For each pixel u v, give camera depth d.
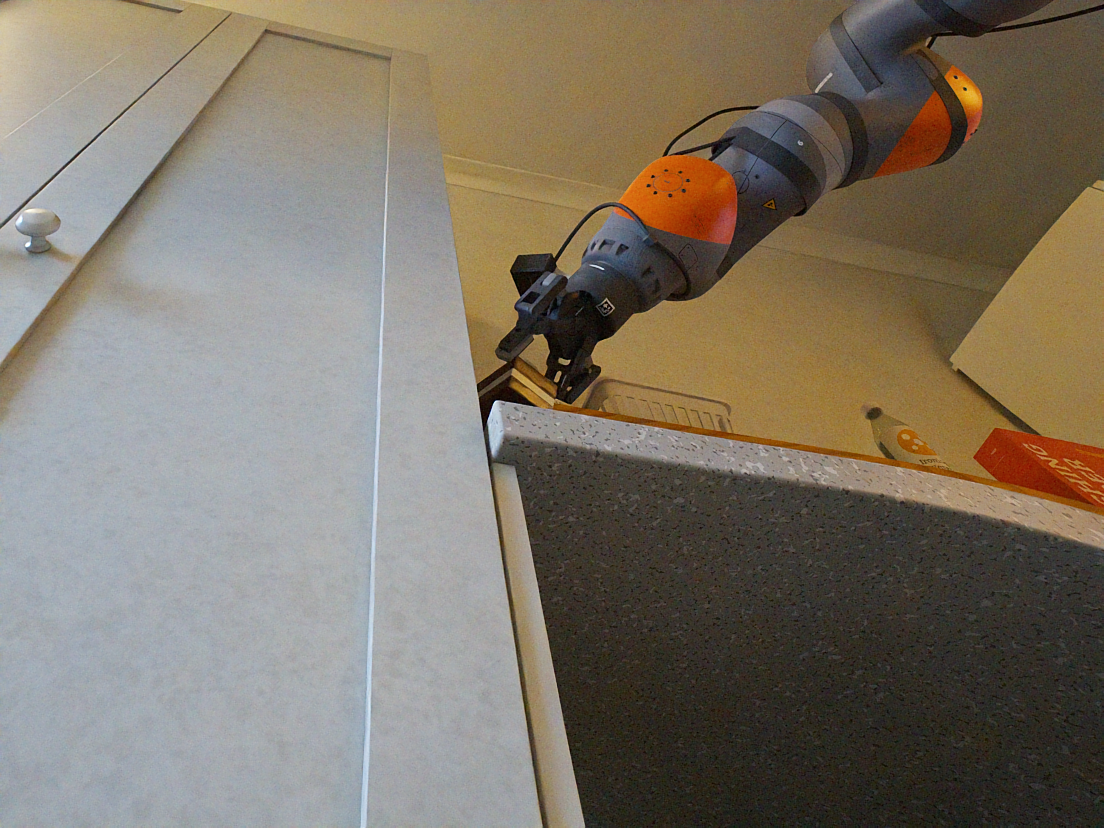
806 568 0.561
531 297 0.722
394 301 0.646
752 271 2.357
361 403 0.530
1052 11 2.297
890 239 2.656
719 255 0.802
